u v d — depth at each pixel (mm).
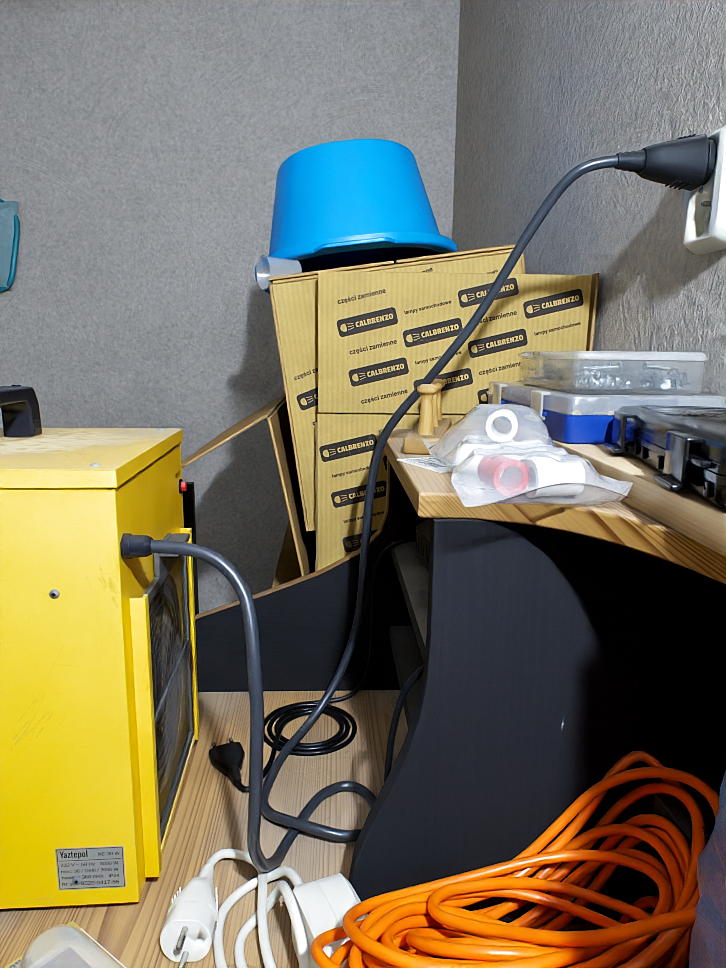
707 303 621
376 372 856
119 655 490
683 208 629
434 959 372
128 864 523
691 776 437
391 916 420
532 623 478
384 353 851
